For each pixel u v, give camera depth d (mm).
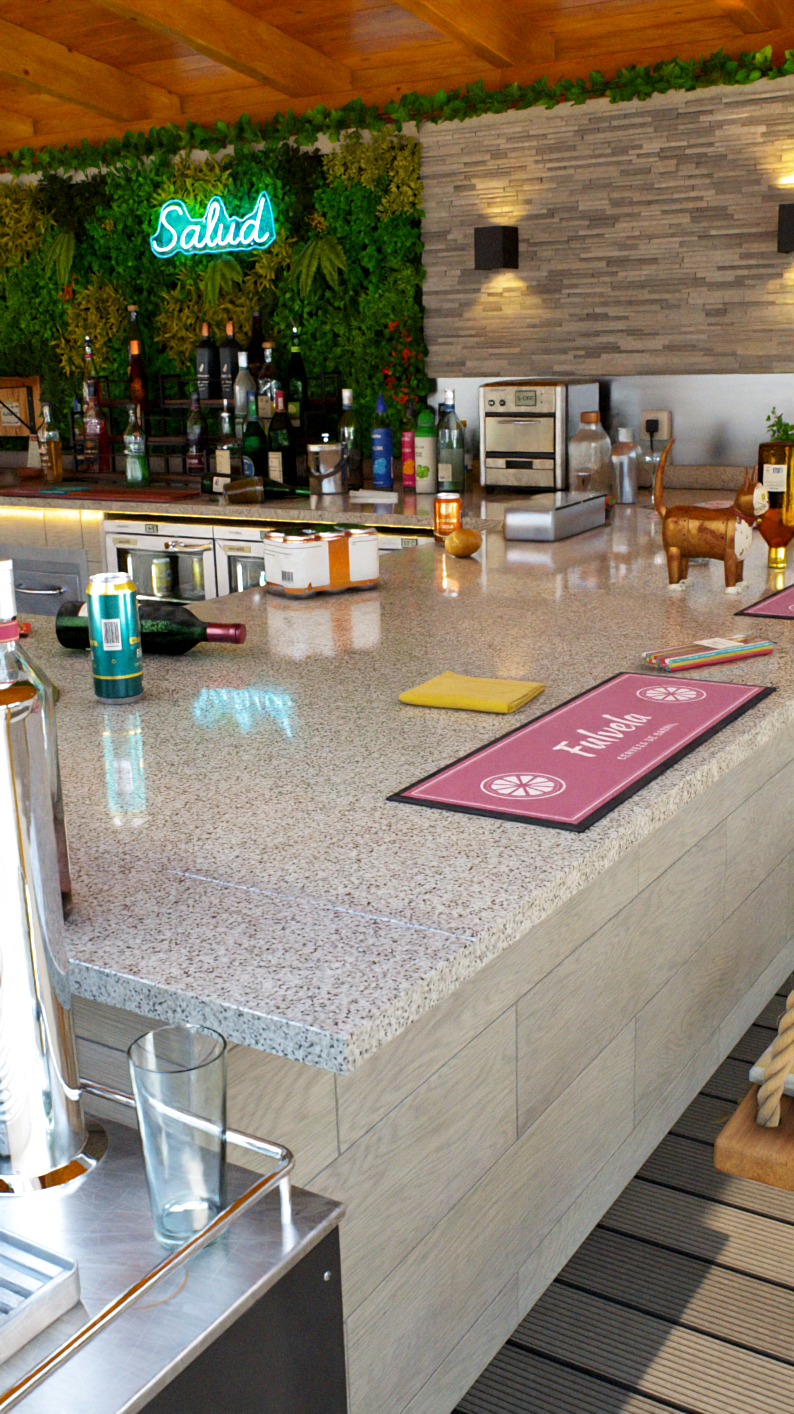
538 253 4306
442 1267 1781
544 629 2244
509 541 3235
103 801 1451
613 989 2181
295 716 1762
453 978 1067
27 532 4622
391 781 1489
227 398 4884
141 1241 917
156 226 5022
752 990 2847
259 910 1158
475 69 4803
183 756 1603
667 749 1560
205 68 5083
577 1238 2172
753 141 3890
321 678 1958
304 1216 939
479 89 4288
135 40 4816
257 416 4497
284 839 1323
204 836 1338
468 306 4474
